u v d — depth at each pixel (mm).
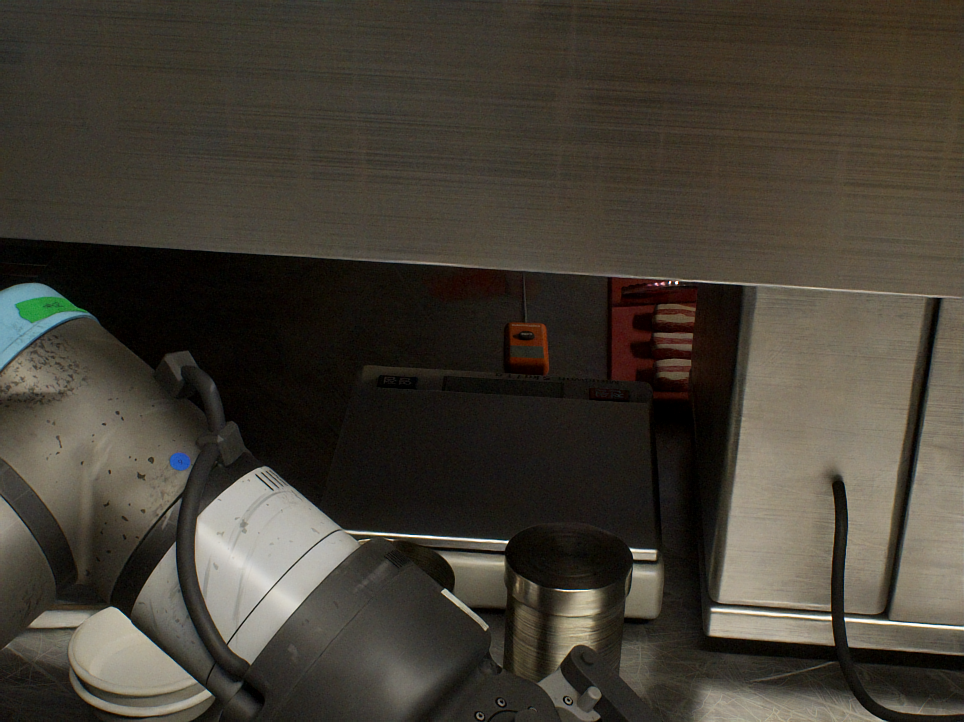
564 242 717
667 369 1234
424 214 717
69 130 714
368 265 1442
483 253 722
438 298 1387
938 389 870
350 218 720
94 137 714
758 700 930
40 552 505
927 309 852
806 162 694
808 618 934
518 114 695
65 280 1393
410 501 1001
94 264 1424
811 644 978
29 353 525
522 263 723
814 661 964
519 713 522
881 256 709
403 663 495
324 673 493
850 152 691
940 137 686
